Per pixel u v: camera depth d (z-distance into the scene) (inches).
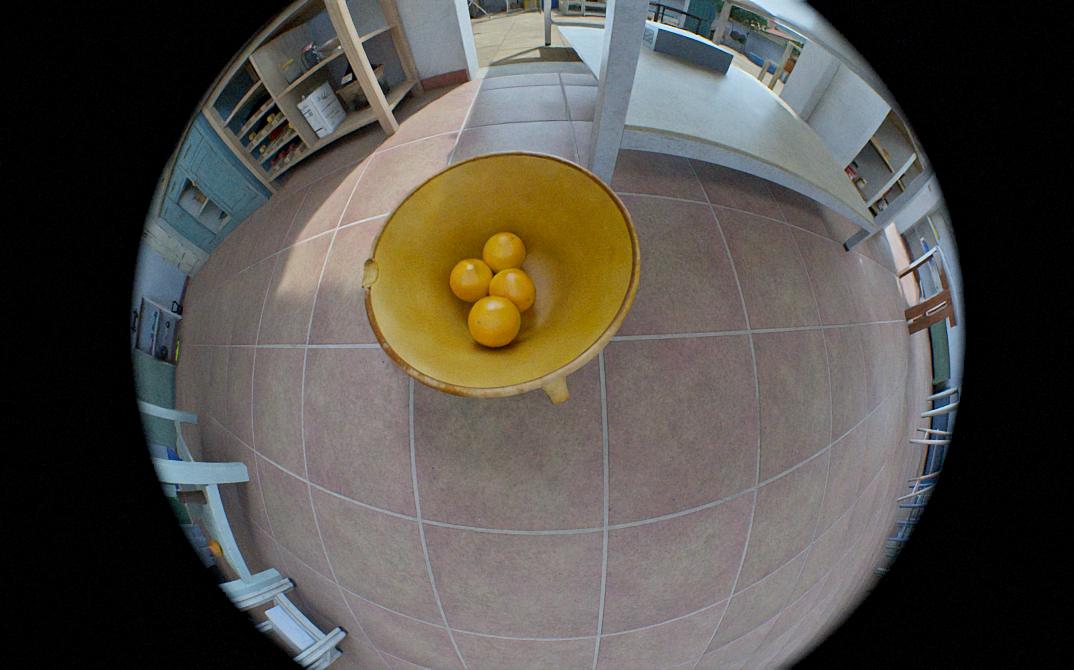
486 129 25.20
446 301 17.00
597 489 15.33
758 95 18.41
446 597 12.28
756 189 22.96
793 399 16.23
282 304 19.59
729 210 21.59
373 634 8.62
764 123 14.66
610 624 11.31
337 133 22.70
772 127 14.67
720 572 12.14
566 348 12.10
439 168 23.33
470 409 16.92
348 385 17.28
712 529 13.73
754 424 15.96
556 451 16.13
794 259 20.18
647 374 17.39
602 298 13.09
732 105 15.02
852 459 13.09
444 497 15.15
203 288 23.01
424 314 14.57
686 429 16.24
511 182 15.70
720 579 11.85
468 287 15.85
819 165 13.75
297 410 16.48
